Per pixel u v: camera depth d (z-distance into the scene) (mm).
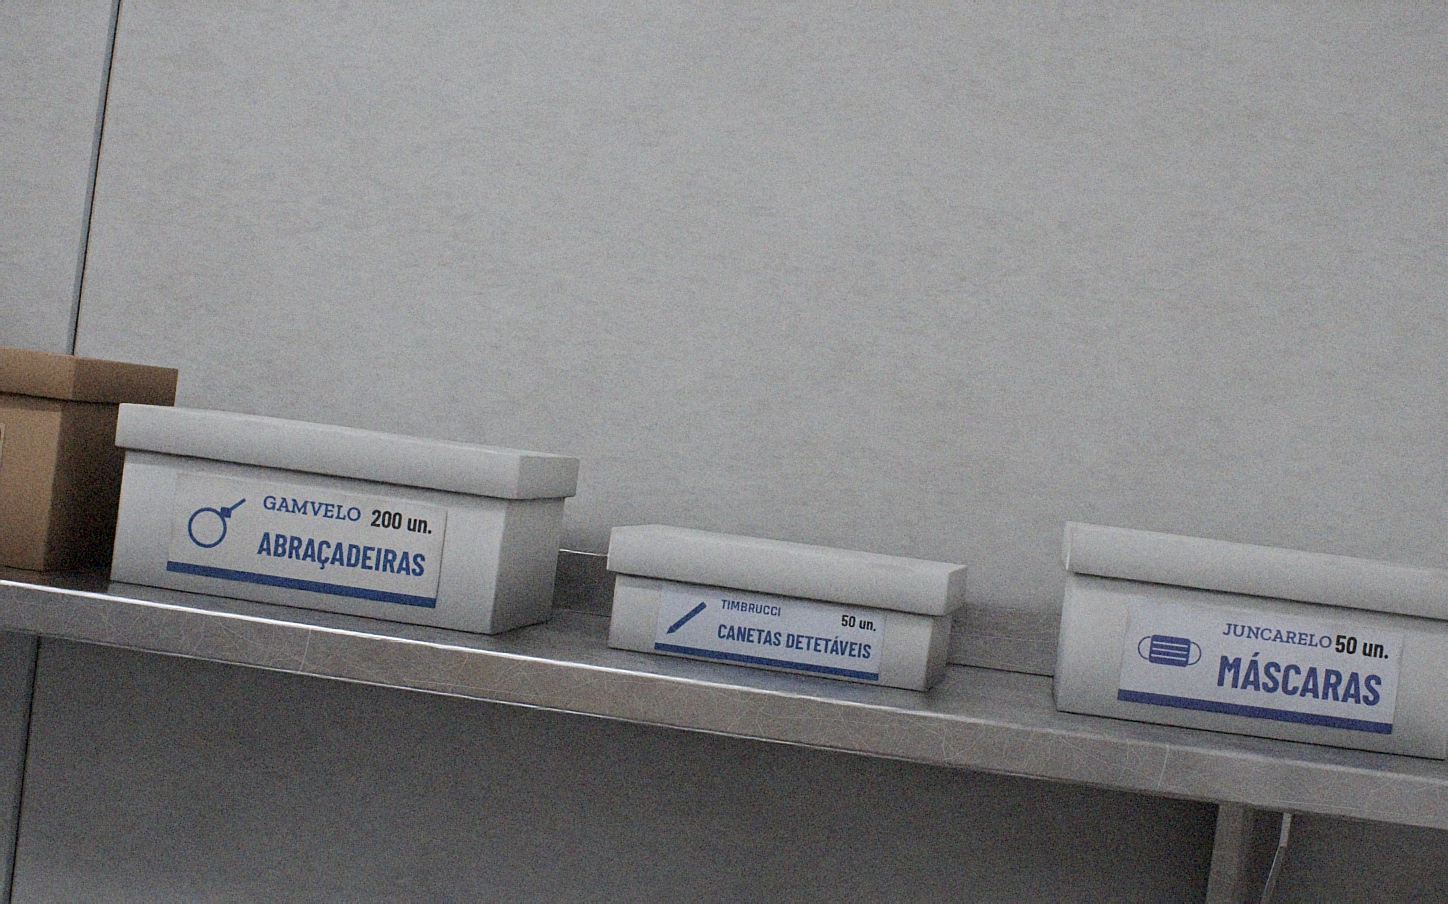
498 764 1524
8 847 1559
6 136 1562
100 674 1553
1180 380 1480
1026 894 1488
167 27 1551
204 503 1303
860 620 1284
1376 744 1253
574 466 1414
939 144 1497
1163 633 1261
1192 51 1480
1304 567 1252
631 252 1517
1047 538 1488
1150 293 1482
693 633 1296
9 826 1559
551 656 1219
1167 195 1482
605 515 1518
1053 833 1486
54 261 1558
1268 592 1253
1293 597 1252
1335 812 1170
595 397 1519
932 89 1497
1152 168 1483
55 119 1558
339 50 1538
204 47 1548
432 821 1528
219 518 1302
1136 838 1481
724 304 1510
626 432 1517
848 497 1501
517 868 1522
